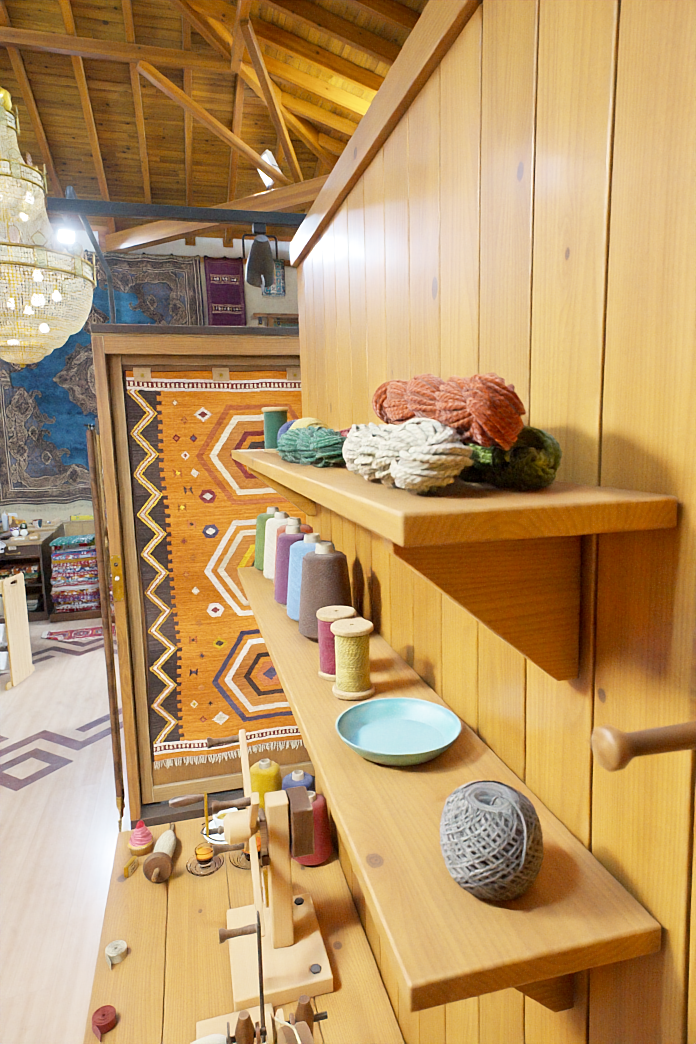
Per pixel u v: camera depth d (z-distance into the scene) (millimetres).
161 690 2988
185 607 2965
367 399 1178
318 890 1572
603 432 526
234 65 5877
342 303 1307
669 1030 501
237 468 2939
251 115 6804
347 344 1289
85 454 8621
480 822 510
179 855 1715
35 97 6363
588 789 581
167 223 7752
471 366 753
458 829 515
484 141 693
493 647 743
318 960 1327
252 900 1546
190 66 5881
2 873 2776
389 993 1284
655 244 460
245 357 2874
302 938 1383
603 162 509
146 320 8550
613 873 553
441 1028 1001
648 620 489
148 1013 1264
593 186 522
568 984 618
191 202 7848
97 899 2601
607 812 555
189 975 1345
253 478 2964
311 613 1123
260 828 1312
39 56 5943
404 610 1045
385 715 832
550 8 567
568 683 598
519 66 619
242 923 1429
